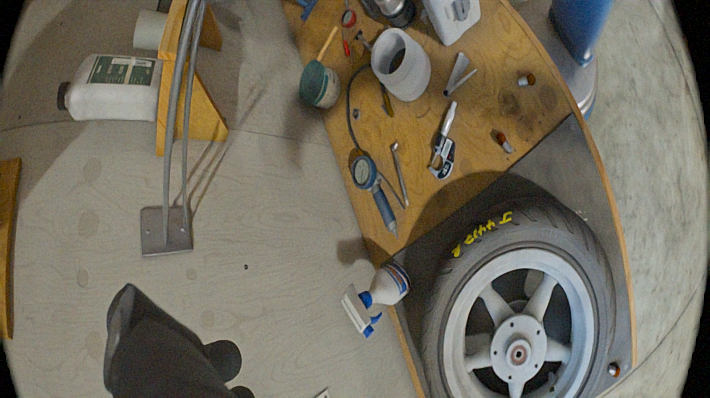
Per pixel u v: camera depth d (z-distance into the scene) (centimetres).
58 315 9.4
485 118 43.5
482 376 43.2
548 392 26.3
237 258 38.9
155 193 30.4
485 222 35.5
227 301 34.2
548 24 61.4
